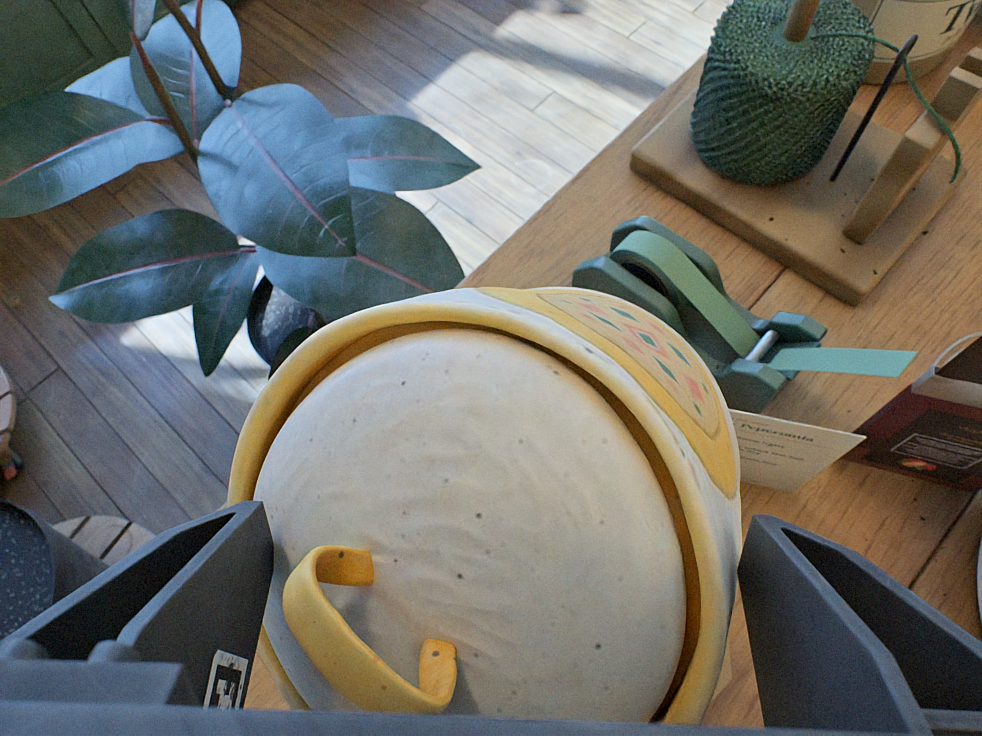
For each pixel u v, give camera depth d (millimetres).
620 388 105
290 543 122
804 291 394
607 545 103
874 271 375
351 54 1797
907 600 96
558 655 105
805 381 371
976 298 383
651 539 104
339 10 1872
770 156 379
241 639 111
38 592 920
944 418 284
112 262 888
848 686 83
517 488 104
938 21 408
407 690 95
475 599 107
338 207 617
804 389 369
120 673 56
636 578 103
